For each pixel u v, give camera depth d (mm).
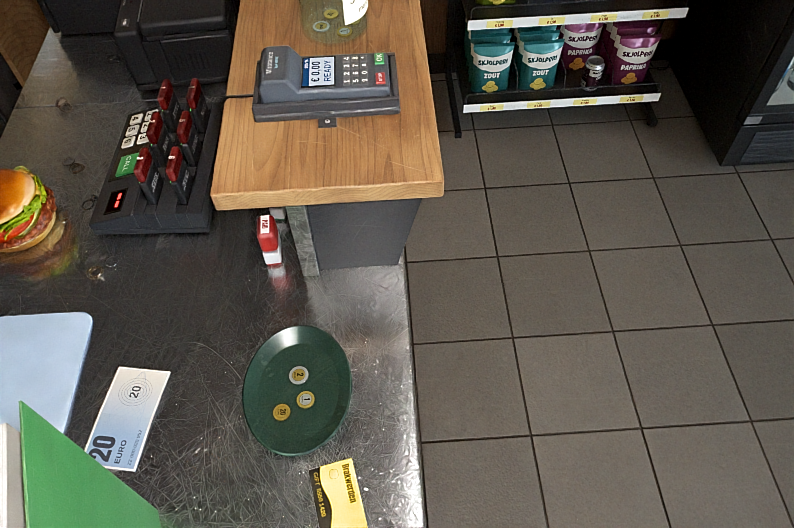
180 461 781
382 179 763
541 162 2323
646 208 2182
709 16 2235
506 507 1618
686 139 2371
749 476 1645
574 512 1606
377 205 834
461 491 1644
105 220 963
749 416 1739
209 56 1150
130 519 641
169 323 897
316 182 763
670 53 2550
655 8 2051
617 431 1725
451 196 2239
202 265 955
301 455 781
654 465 1669
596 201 2206
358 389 830
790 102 2123
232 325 892
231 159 790
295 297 917
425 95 850
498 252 2090
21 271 959
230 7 1170
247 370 834
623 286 1998
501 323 1933
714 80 2229
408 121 821
